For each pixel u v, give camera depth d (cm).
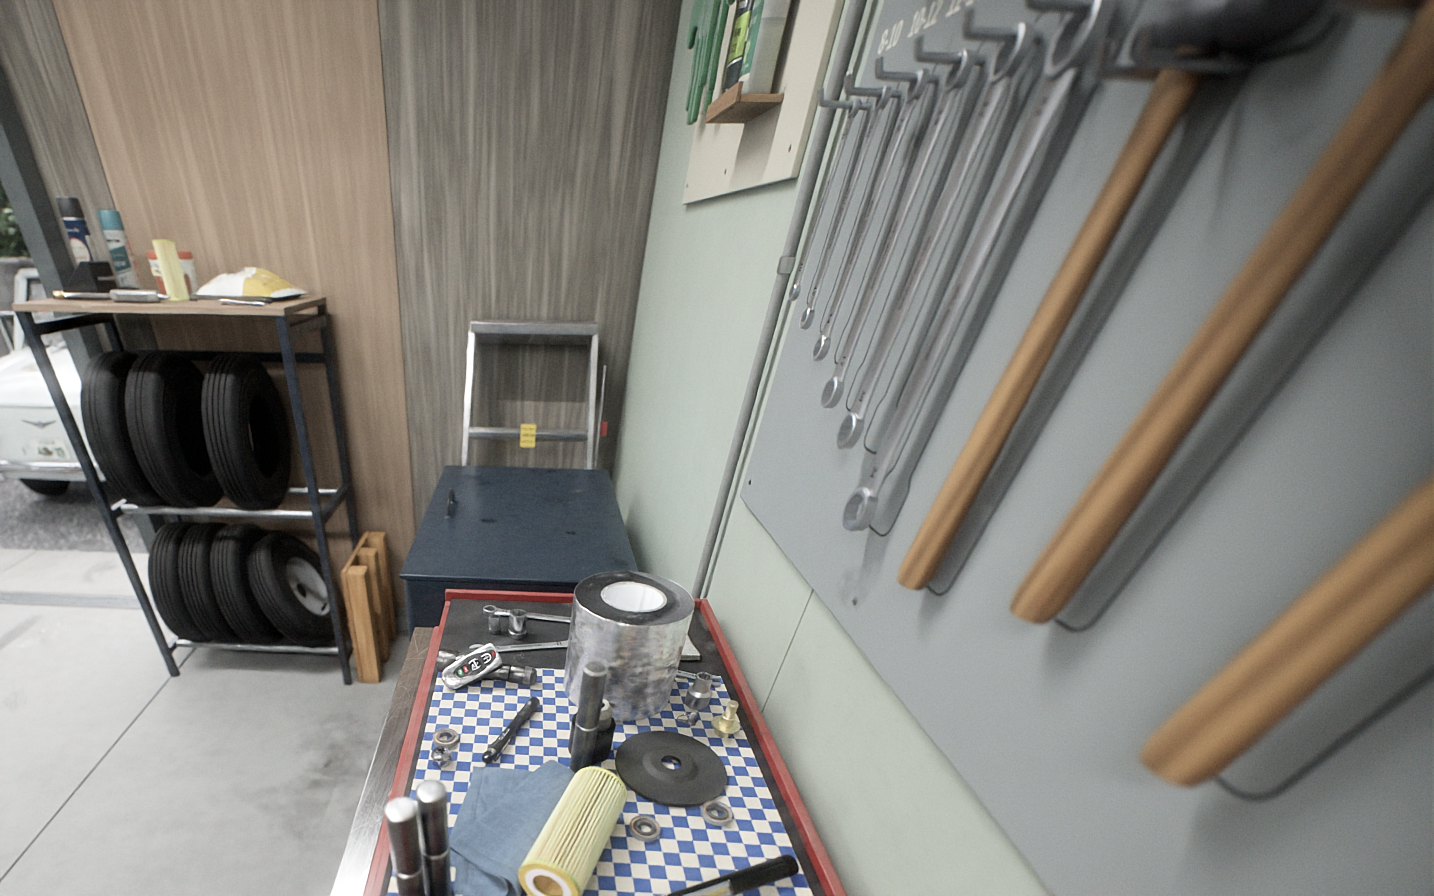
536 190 176.7
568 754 68.1
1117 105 33.6
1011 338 40.1
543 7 153.4
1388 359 22.4
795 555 70.1
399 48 159.8
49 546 356.2
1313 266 24.7
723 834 59.1
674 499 132.6
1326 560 23.9
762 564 82.5
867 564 55.5
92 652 265.6
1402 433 22.0
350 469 234.7
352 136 171.8
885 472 49.9
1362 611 20.5
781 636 75.4
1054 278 34.3
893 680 50.8
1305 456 24.7
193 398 218.2
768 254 86.1
